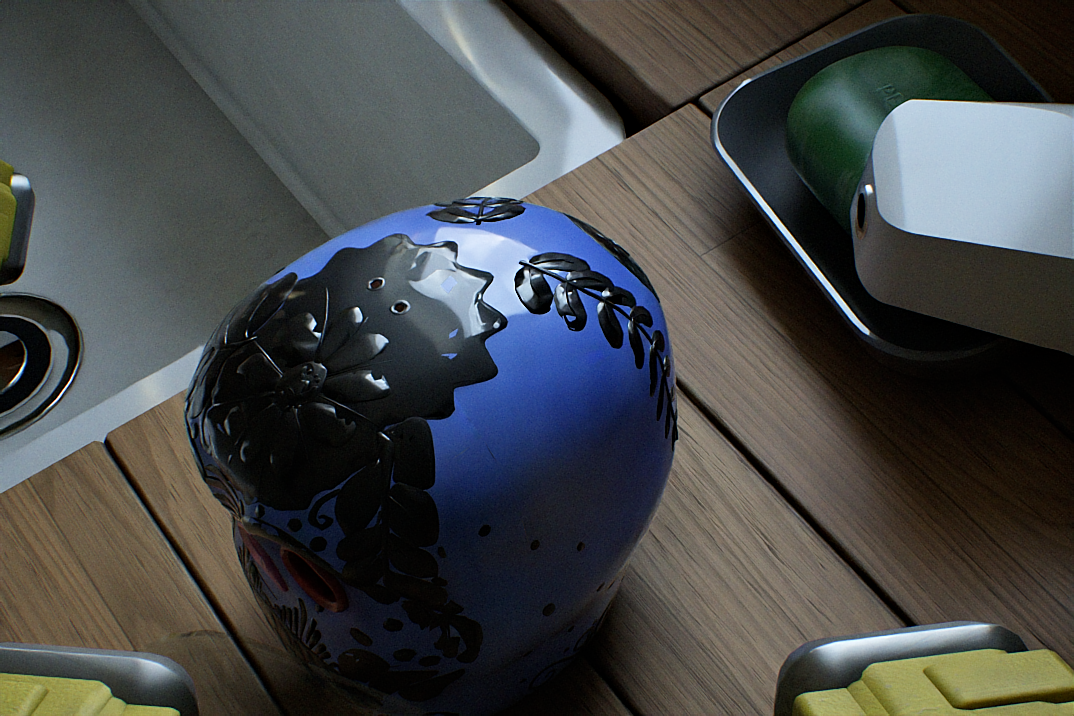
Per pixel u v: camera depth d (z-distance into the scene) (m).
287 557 0.487
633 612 0.550
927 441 0.570
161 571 0.583
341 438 0.461
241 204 1.024
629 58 0.685
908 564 0.546
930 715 0.152
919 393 0.580
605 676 0.541
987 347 0.557
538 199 0.651
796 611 0.542
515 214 0.500
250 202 1.024
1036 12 0.669
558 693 0.538
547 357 0.472
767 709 0.526
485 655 0.493
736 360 0.598
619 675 0.539
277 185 1.029
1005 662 0.158
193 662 0.562
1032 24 0.666
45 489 0.609
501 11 0.741
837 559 0.550
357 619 0.485
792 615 0.542
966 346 0.557
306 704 0.548
